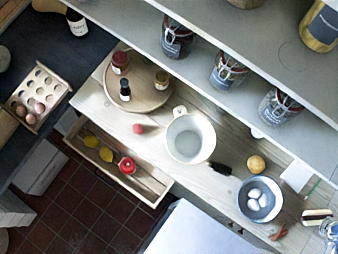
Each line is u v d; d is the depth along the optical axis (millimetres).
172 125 1329
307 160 928
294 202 1351
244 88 975
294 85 680
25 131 1373
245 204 1334
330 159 932
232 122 1428
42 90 1408
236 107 958
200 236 1376
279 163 1392
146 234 2148
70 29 1507
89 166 2242
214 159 1383
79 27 1390
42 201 2163
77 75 1449
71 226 2132
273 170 1383
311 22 645
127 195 2205
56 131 2292
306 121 958
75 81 1441
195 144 1388
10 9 1039
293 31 715
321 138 947
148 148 1382
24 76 1437
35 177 1907
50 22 1513
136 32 1005
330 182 919
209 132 1337
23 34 1491
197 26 704
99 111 1412
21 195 2164
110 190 2208
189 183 1353
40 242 2091
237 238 1380
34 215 2084
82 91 1431
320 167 924
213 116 1431
